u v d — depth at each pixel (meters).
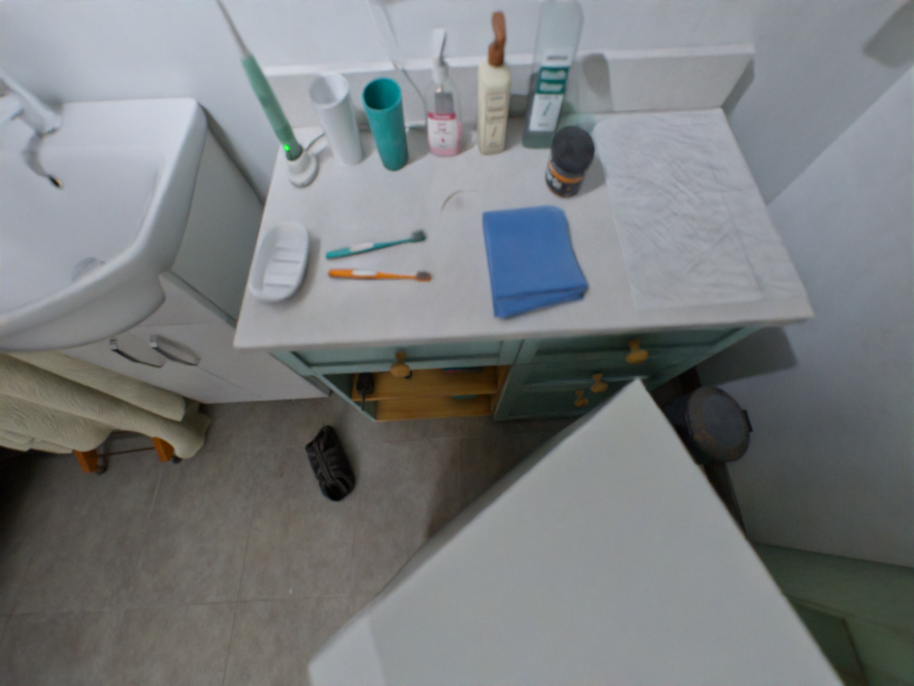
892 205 0.637
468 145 0.597
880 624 0.399
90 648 0.992
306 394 1.117
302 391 1.085
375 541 1.084
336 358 0.582
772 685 0.305
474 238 0.523
